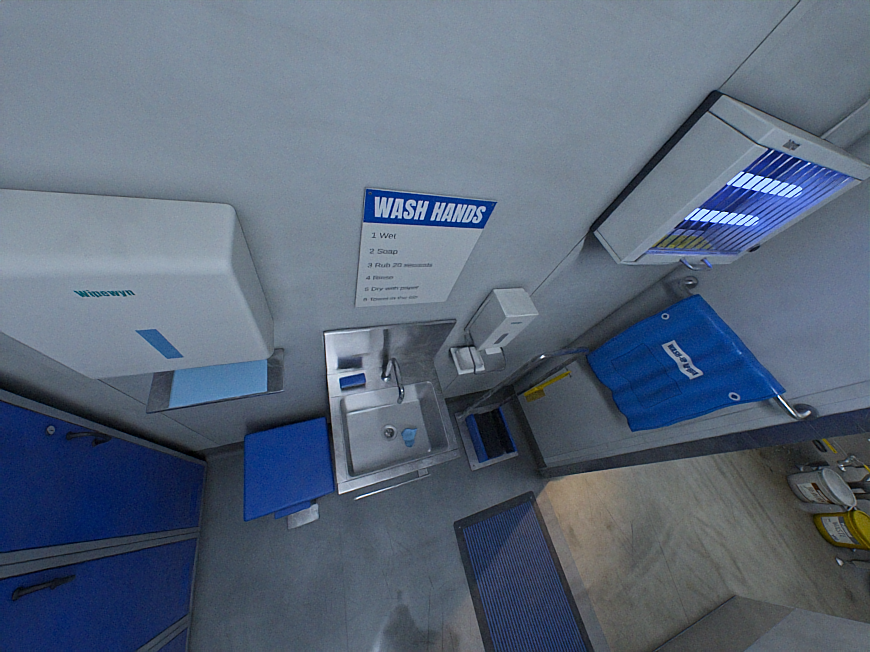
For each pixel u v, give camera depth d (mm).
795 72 499
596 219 700
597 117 467
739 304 949
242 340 512
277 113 345
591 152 524
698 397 998
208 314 432
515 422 2100
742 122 452
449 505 1683
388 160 432
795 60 479
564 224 682
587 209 658
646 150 556
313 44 303
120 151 335
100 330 399
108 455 803
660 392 1113
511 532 1699
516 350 1441
